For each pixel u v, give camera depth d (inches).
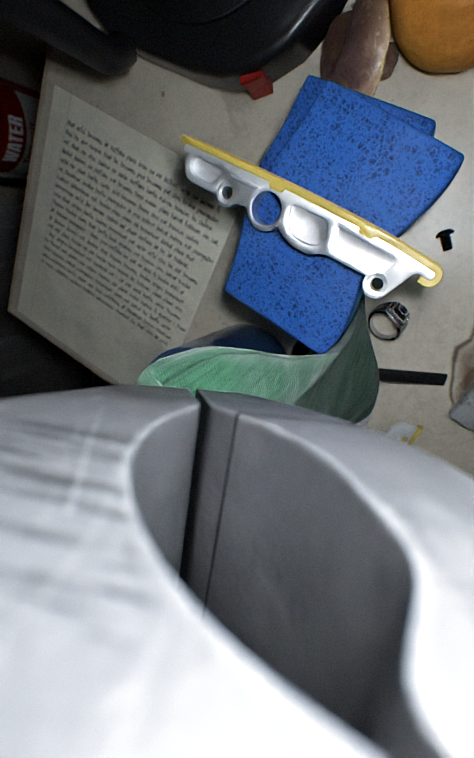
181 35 9.40
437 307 10.59
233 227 12.04
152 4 9.32
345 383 9.21
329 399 8.85
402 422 11.56
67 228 14.42
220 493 2.64
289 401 5.03
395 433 11.59
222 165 7.13
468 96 8.93
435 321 10.72
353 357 9.10
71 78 12.49
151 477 2.00
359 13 7.99
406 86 9.30
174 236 12.87
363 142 6.47
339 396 9.24
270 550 2.20
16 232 38.84
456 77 8.91
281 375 4.81
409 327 11.03
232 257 12.37
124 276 14.15
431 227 10.04
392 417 12.06
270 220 7.46
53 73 12.67
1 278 40.84
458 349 10.73
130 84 11.82
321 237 7.00
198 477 2.98
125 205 13.19
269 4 8.52
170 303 13.77
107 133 12.59
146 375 4.08
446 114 9.19
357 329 8.73
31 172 14.26
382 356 11.58
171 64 9.89
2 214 35.81
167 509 2.42
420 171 6.30
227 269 12.56
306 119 6.69
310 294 7.63
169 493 2.39
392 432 11.51
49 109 13.15
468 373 10.81
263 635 2.27
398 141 6.28
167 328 14.16
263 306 8.08
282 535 2.08
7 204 35.81
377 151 6.43
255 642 2.36
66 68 12.44
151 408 2.26
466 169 9.38
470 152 9.25
